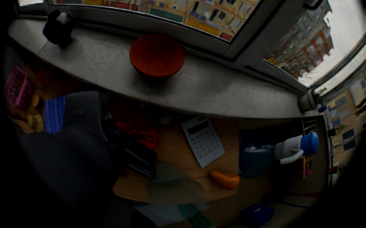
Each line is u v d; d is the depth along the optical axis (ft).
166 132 1.036
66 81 0.845
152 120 1.062
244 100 0.981
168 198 0.591
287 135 4.060
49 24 0.369
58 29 0.447
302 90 1.562
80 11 0.695
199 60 1.079
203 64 1.066
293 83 1.379
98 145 0.223
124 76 0.733
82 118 0.272
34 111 0.384
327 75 1.162
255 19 0.727
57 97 0.669
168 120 0.997
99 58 0.726
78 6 0.654
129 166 0.366
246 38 0.892
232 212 1.618
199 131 1.122
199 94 0.861
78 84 0.915
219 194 0.704
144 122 1.020
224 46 1.005
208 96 0.877
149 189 0.610
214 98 0.885
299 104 1.360
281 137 4.402
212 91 0.919
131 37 0.964
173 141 1.001
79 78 0.585
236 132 1.266
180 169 0.835
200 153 0.973
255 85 1.174
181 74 0.914
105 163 0.195
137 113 1.047
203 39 0.970
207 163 0.917
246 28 0.812
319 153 1.568
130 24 0.879
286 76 1.250
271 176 2.665
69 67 0.568
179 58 0.841
